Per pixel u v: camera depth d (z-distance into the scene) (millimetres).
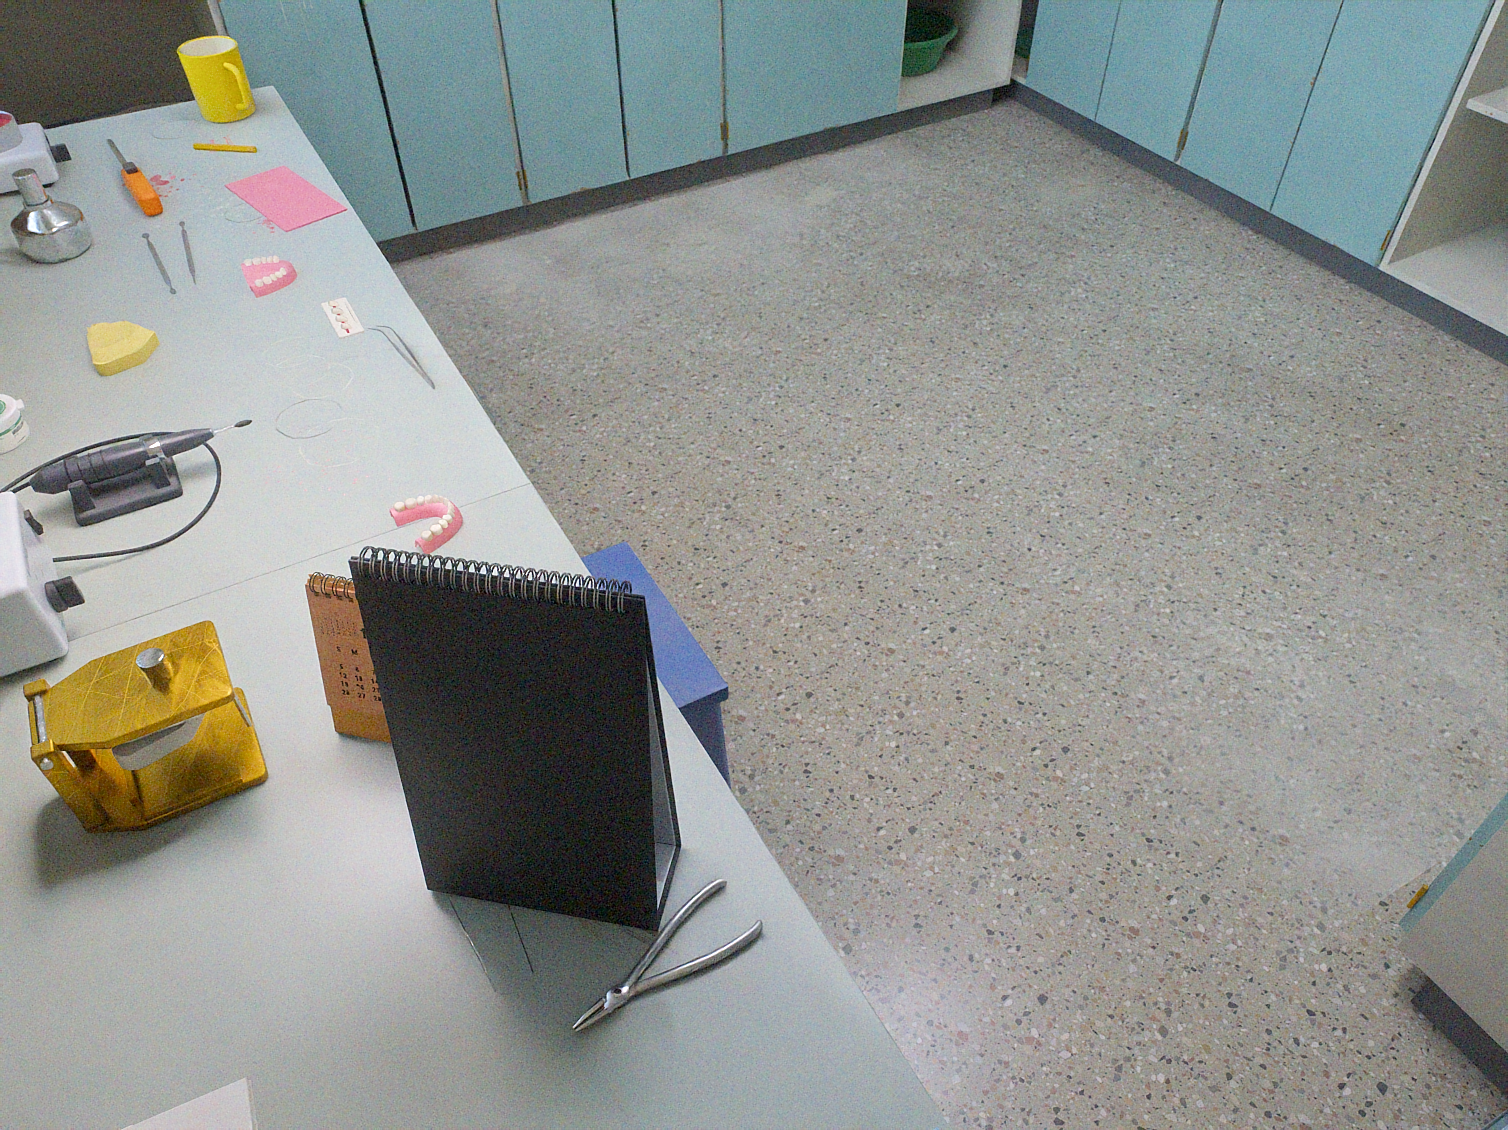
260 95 1681
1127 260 2879
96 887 729
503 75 2699
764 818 1686
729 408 2435
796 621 1977
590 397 2469
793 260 2896
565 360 2574
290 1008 670
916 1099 629
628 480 2262
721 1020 662
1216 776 1733
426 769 649
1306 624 1960
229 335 1204
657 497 2223
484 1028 660
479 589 550
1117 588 2028
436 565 944
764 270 2860
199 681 741
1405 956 1519
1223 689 1857
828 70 3118
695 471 2280
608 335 2648
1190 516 2167
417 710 620
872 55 3159
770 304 2741
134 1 2708
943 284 2802
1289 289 2769
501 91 2701
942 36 3554
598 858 667
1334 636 1939
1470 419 2381
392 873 735
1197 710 1826
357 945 699
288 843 752
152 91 2844
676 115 2972
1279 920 1559
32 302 1257
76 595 873
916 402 2444
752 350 2597
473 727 619
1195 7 2830
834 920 1565
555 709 598
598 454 2323
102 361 1142
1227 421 2384
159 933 706
